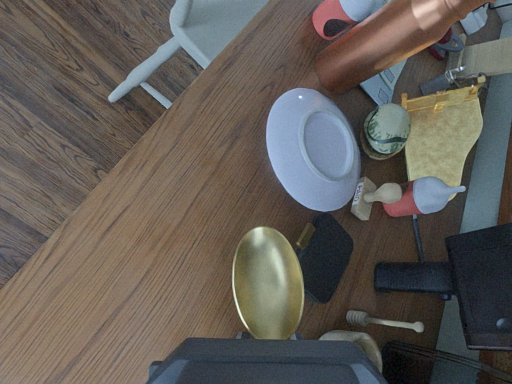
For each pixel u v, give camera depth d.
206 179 0.388
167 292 0.340
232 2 0.859
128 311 0.316
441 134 0.584
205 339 0.182
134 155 0.345
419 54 0.751
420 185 0.520
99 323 0.301
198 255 0.367
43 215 0.929
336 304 0.473
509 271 0.379
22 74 0.958
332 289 0.446
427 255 0.631
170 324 0.337
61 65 1.021
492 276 0.391
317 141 0.425
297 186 0.405
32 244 0.904
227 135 0.415
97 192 0.318
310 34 0.541
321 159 0.424
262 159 0.440
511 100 0.878
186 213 0.367
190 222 0.368
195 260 0.364
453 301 0.635
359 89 0.593
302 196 0.410
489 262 0.397
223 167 0.404
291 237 0.446
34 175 0.933
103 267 0.310
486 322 0.386
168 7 1.271
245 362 0.160
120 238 0.323
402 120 0.515
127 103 1.119
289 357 0.162
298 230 0.455
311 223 0.464
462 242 0.427
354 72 0.494
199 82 0.404
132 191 0.337
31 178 0.928
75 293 0.294
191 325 0.349
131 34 1.167
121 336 0.309
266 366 0.156
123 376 0.305
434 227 0.662
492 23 1.082
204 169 0.389
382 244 0.557
